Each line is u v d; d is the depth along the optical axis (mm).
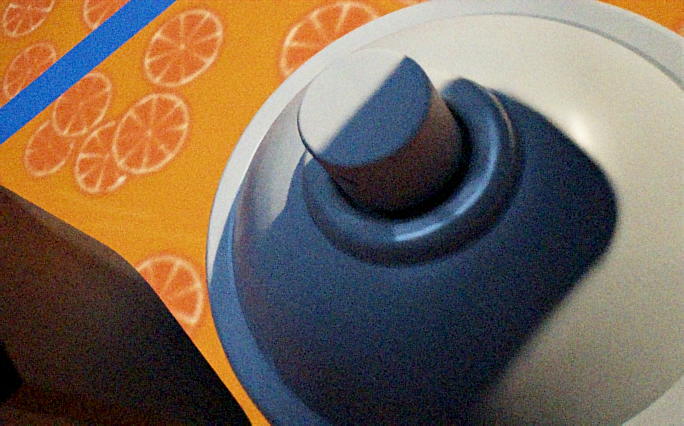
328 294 90
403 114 78
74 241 68
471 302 80
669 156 82
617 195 79
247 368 104
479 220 81
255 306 102
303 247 94
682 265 78
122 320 61
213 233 118
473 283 81
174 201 283
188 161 288
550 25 99
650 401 78
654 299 77
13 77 377
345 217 88
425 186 82
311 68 122
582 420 79
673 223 79
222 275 113
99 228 298
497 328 79
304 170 95
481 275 80
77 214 308
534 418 80
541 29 96
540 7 105
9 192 64
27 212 63
